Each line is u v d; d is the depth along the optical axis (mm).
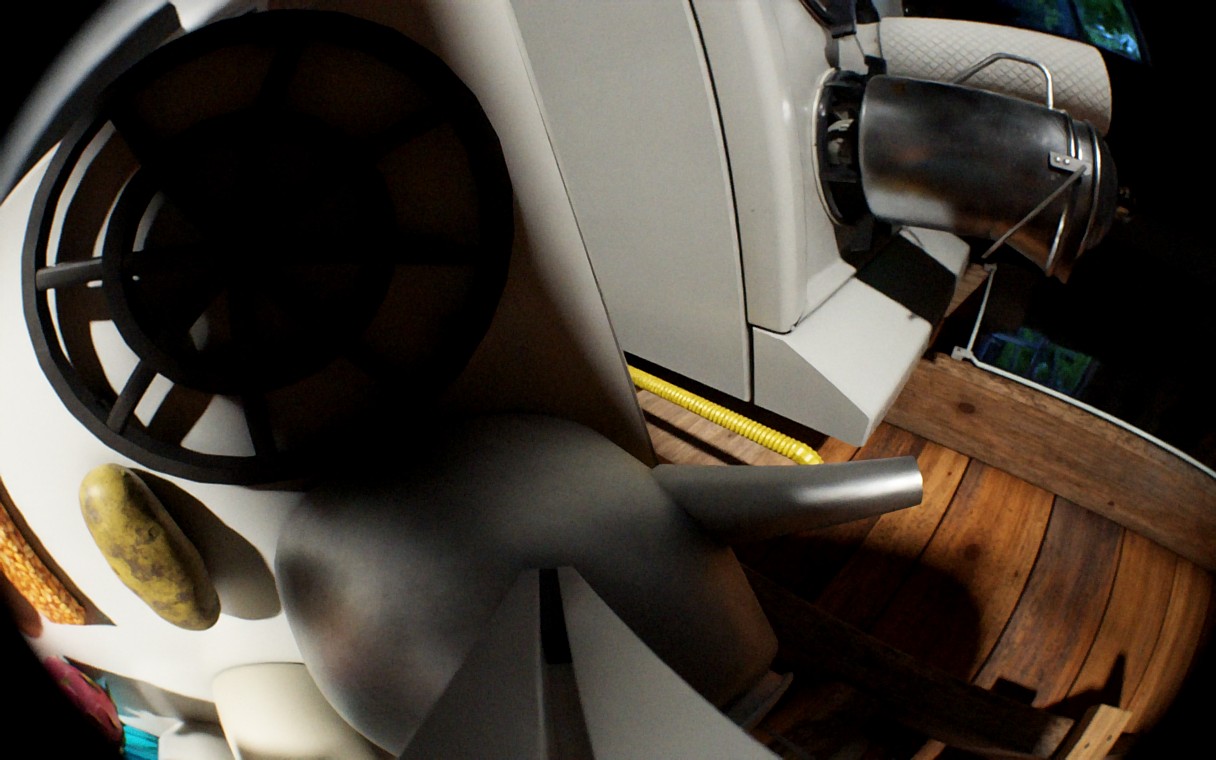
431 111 95
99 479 51
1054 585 250
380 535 105
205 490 97
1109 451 256
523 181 142
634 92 249
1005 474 410
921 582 340
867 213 317
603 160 327
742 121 214
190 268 68
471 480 127
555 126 334
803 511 141
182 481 89
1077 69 117
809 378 327
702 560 130
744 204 262
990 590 292
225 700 78
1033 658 188
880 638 301
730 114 216
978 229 227
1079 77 123
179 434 87
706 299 359
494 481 128
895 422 536
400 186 114
